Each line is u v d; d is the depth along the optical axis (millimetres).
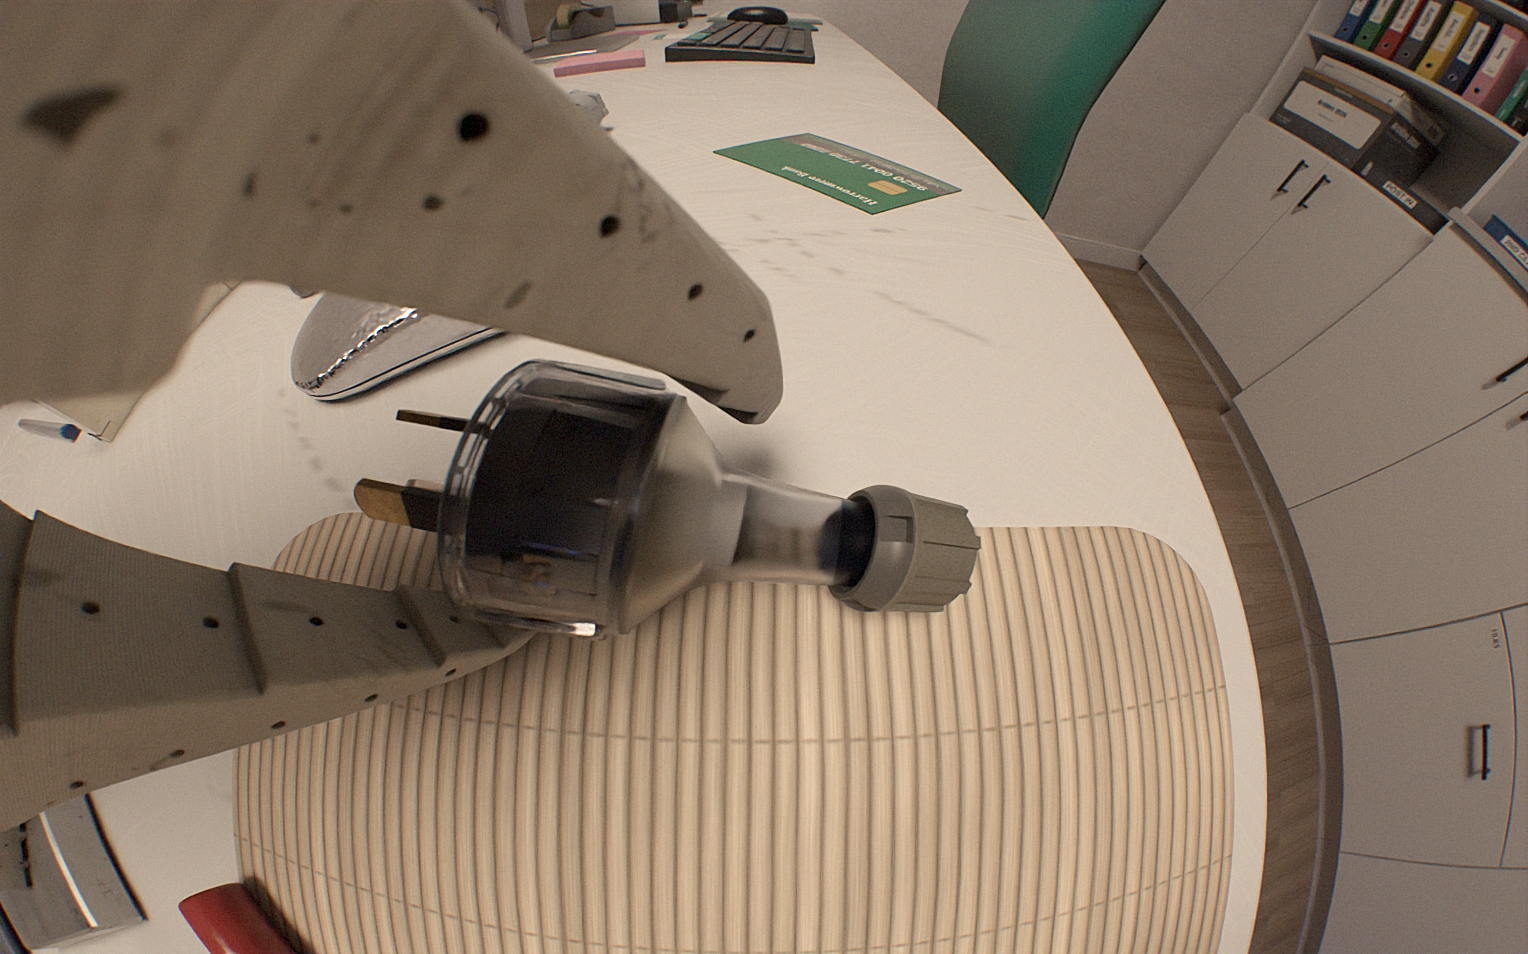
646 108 195
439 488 57
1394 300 481
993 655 68
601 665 64
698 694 63
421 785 52
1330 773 557
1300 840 506
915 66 825
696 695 63
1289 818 542
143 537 67
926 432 90
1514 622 247
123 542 65
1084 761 59
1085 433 93
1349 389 636
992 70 318
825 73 263
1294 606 799
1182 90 716
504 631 53
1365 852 343
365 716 56
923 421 92
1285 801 566
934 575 56
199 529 70
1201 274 1077
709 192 137
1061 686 65
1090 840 52
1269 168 710
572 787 55
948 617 70
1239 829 51
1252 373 961
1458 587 379
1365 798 419
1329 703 635
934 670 66
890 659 67
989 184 156
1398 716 432
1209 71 627
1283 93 571
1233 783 54
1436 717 347
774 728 61
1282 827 534
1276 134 635
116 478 74
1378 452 578
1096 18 177
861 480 84
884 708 63
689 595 71
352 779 50
